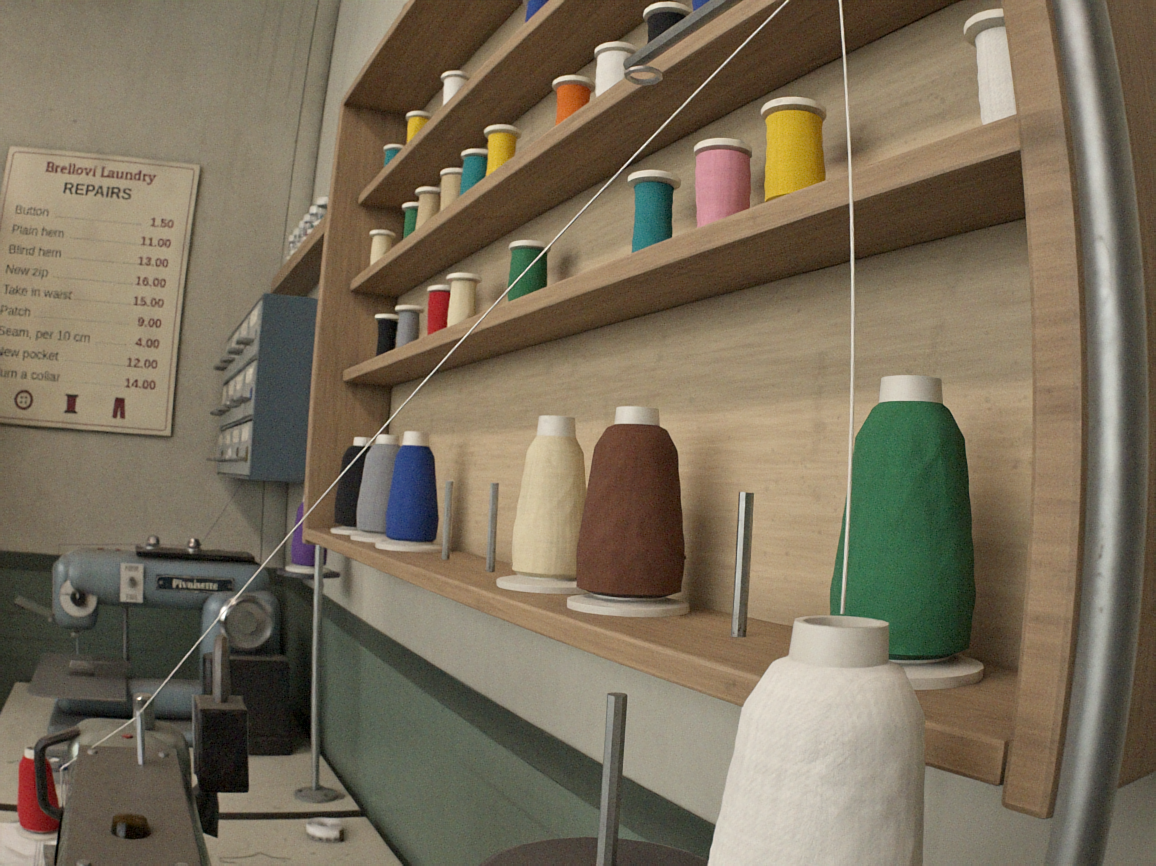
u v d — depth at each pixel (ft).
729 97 1.661
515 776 2.503
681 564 1.610
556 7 2.030
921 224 1.181
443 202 2.821
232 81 6.019
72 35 5.504
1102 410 0.482
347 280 3.675
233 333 5.526
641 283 1.675
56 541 5.412
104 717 4.444
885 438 1.029
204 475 5.872
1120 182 0.480
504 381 2.666
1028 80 0.738
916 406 1.031
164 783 1.746
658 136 1.890
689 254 1.465
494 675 2.687
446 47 3.138
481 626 2.804
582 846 1.090
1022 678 0.711
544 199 2.377
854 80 1.415
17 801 3.237
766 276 1.557
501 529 2.605
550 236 2.458
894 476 1.012
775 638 1.334
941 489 0.998
